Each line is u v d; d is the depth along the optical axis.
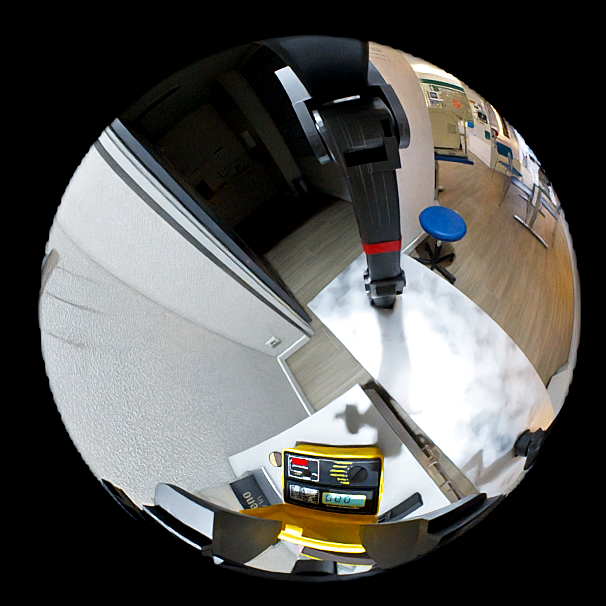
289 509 0.185
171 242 0.448
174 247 0.466
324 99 0.069
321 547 0.062
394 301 0.390
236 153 2.350
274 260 2.033
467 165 1.492
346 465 0.216
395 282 0.264
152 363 0.369
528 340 0.558
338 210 2.005
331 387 1.159
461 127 1.760
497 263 0.906
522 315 0.652
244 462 0.337
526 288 0.672
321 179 2.096
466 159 0.660
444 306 0.329
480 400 0.206
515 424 0.119
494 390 0.195
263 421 0.648
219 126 1.725
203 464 0.278
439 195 1.476
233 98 0.940
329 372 1.215
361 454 0.223
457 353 0.276
